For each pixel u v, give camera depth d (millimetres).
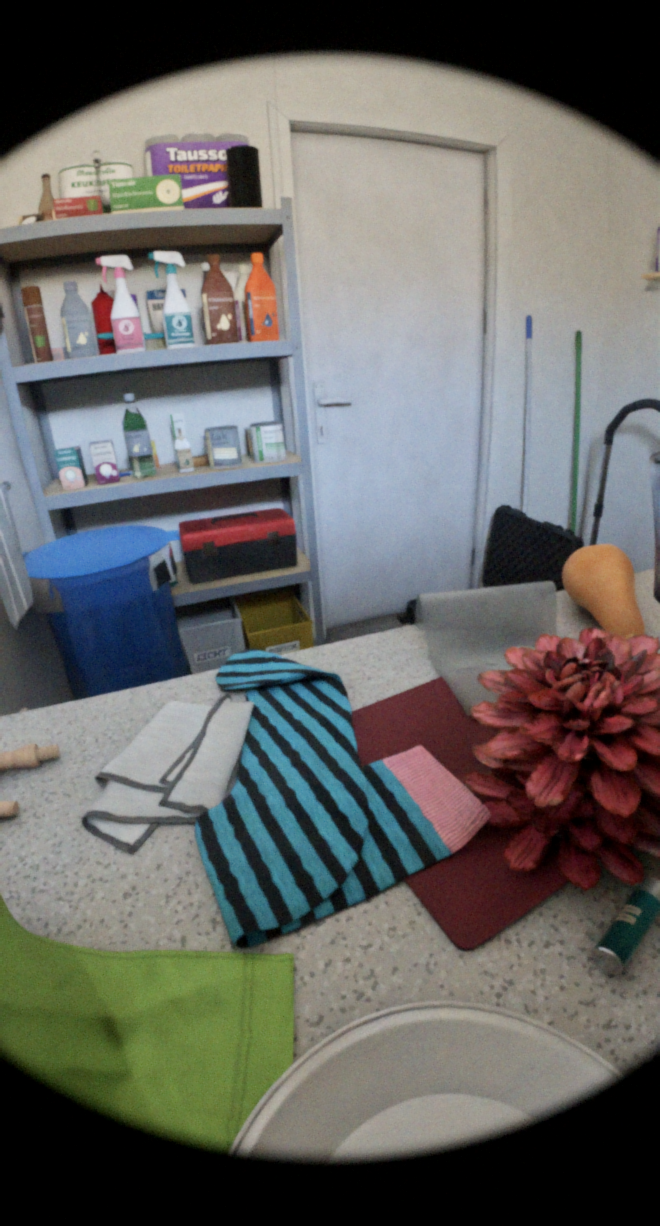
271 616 2107
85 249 1352
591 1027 161
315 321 1777
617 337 2048
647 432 2029
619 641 243
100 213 1151
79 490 1378
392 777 288
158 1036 169
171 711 352
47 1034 140
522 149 1662
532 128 1630
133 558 1051
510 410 2123
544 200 1778
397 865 235
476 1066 148
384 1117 138
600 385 2210
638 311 1909
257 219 1235
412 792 276
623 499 2237
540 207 1786
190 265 1519
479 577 2443
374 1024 159
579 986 177
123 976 191
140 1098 145
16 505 1207
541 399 2151
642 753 203
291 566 1756
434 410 2075
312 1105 138
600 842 215
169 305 1303
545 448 2264
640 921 186
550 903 213
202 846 249
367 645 440
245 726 333
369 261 1745
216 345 1339
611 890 215
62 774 311
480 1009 160
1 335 1149
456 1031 156
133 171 1265
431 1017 160
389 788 280
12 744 340
